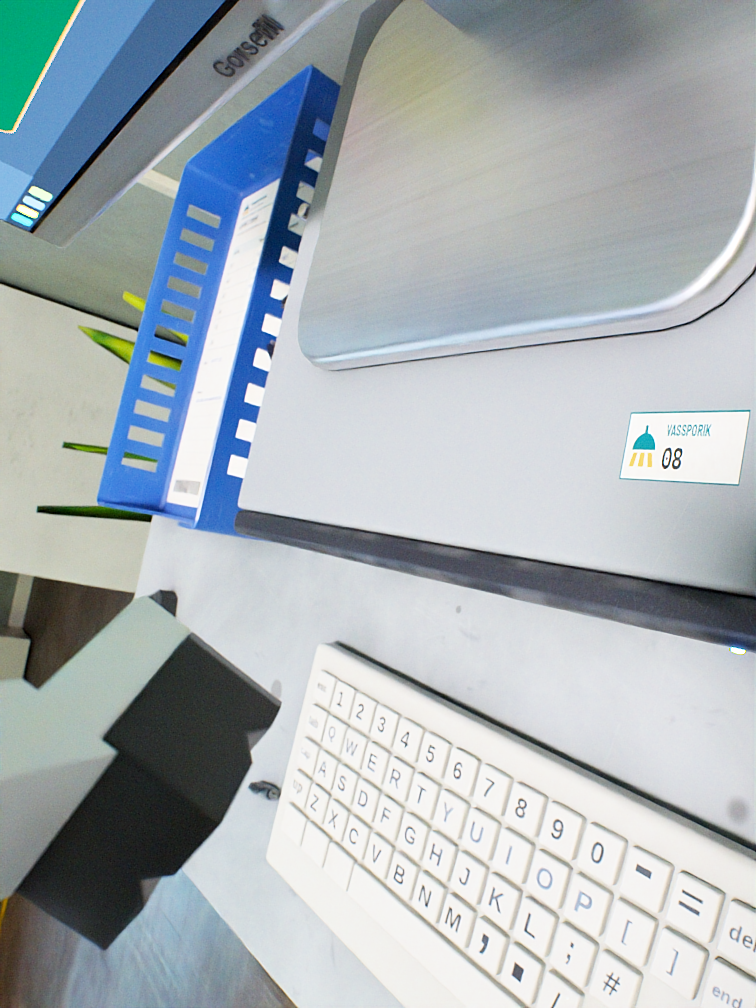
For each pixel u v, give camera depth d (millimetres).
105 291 1422
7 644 3865
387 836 342
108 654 52
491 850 295
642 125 199
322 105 509
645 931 235
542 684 316
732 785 243
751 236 169
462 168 262
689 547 176
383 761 356
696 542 174
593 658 299
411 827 331
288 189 498
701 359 184
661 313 184
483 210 247
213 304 712
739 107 175
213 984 1831
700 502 176
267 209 661
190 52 210
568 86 226
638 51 206
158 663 55
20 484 1511
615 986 238
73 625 3403
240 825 480
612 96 210
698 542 174
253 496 358
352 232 315
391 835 340
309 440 328
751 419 170
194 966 1923
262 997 1656
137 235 1085
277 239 496
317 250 337
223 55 208
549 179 224
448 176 268
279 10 184
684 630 173
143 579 711
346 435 305
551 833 273
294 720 457
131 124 259
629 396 199
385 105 318
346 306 304
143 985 2133
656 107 196
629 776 274
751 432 169
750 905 215
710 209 176
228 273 699
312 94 503
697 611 170
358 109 338
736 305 179
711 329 183
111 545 1633
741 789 240
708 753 252
